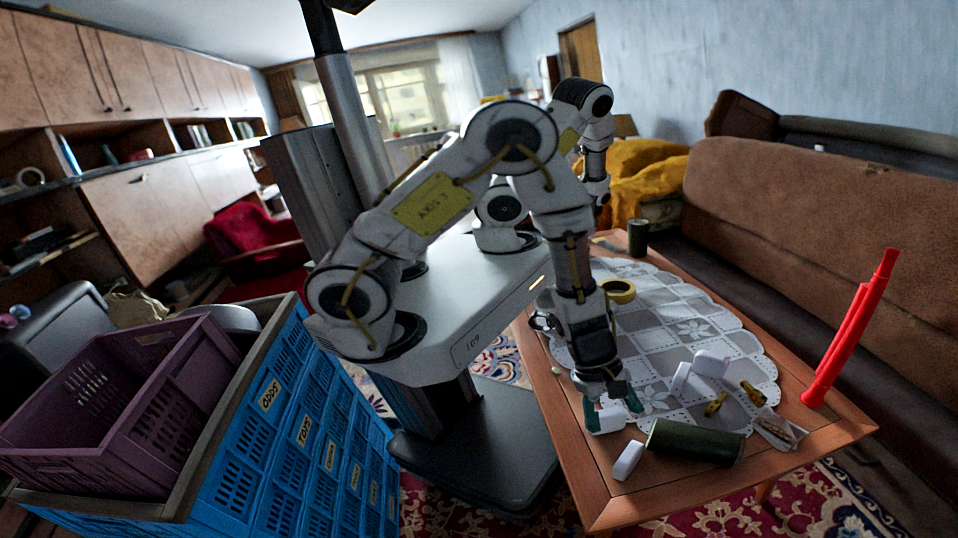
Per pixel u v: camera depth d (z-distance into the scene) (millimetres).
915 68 761
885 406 619
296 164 516
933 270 538
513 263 658
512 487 778
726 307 919
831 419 529
